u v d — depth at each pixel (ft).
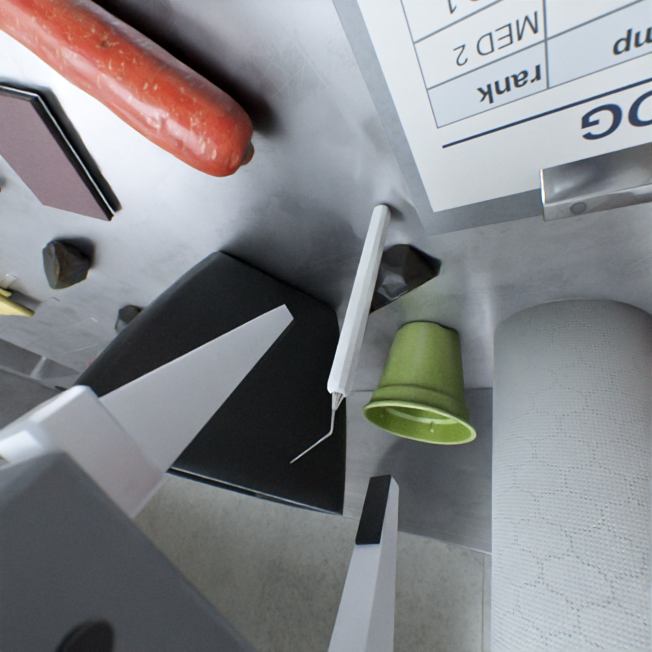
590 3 0.383
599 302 0.769
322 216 0.769
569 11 0.392
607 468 0.602
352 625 0.387
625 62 0.418
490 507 1.090
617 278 0.716
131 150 0.742
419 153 0.576
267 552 1.536
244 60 0.535
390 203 0.695
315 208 0.754
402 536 1.241
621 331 0.728
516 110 0.489
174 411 0.274
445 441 1.025
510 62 0.445
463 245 0.741
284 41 0.500
